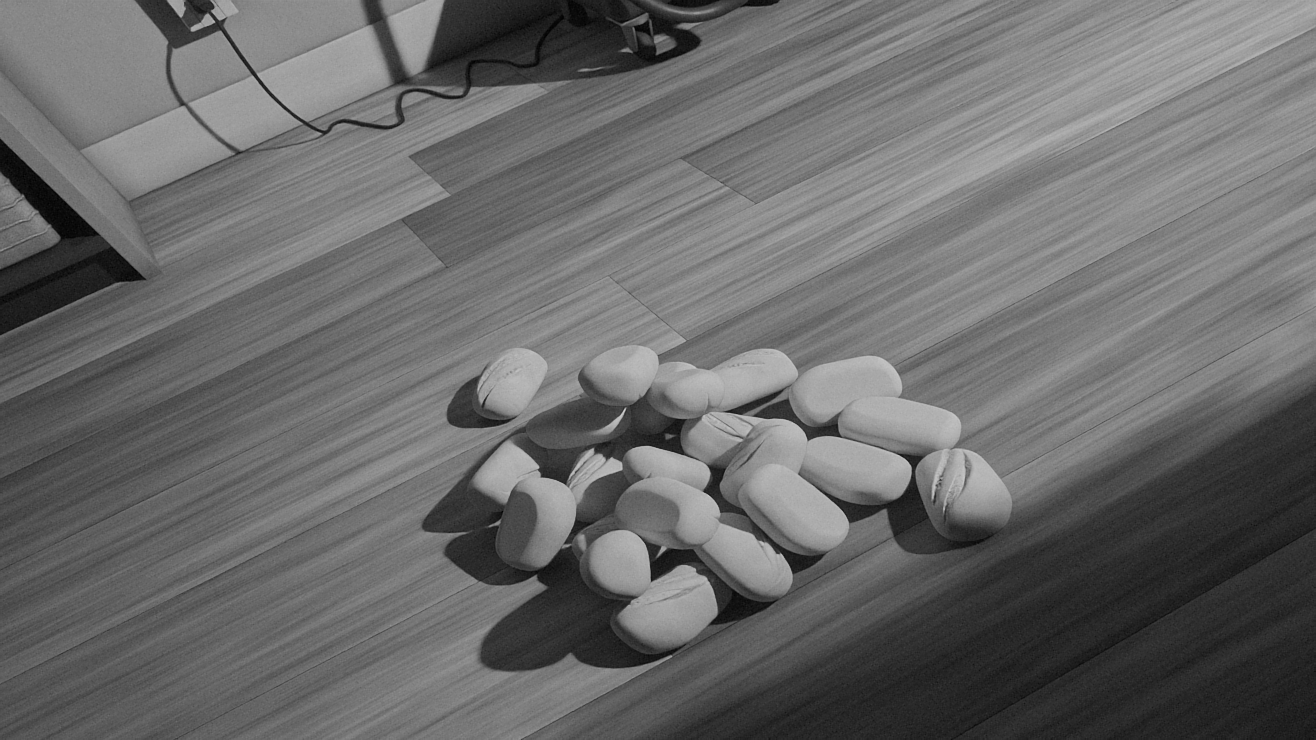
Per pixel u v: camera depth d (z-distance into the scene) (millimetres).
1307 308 973
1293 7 1331
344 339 1349
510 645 933
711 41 1689
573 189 1469
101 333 1523
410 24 1843
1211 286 1024
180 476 1233
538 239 1400
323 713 933
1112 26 1409
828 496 960
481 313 1311
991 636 819
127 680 1023
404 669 945
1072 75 1350
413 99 1827
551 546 955
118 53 1688
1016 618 825
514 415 1138
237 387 1334
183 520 1174
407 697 922
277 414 1270
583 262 1333
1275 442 878
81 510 1235
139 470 1262
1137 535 849
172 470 1245
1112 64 1344
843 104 1445
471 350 1261
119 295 1592
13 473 1326
